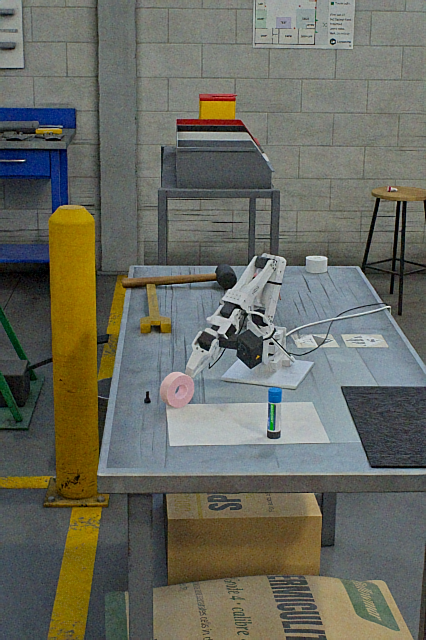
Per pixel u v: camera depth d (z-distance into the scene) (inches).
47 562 133.89
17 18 252.57
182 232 268.90
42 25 253.86
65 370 144.32
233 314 88.57
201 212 267.66
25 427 173.82
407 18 256.32
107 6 251.29
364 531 142.66
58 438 148.00
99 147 262.32
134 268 129.80
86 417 146.61
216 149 158.80
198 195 159.26
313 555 113.52
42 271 270.40
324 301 117.01
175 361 97.52
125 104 257.73
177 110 260.50
